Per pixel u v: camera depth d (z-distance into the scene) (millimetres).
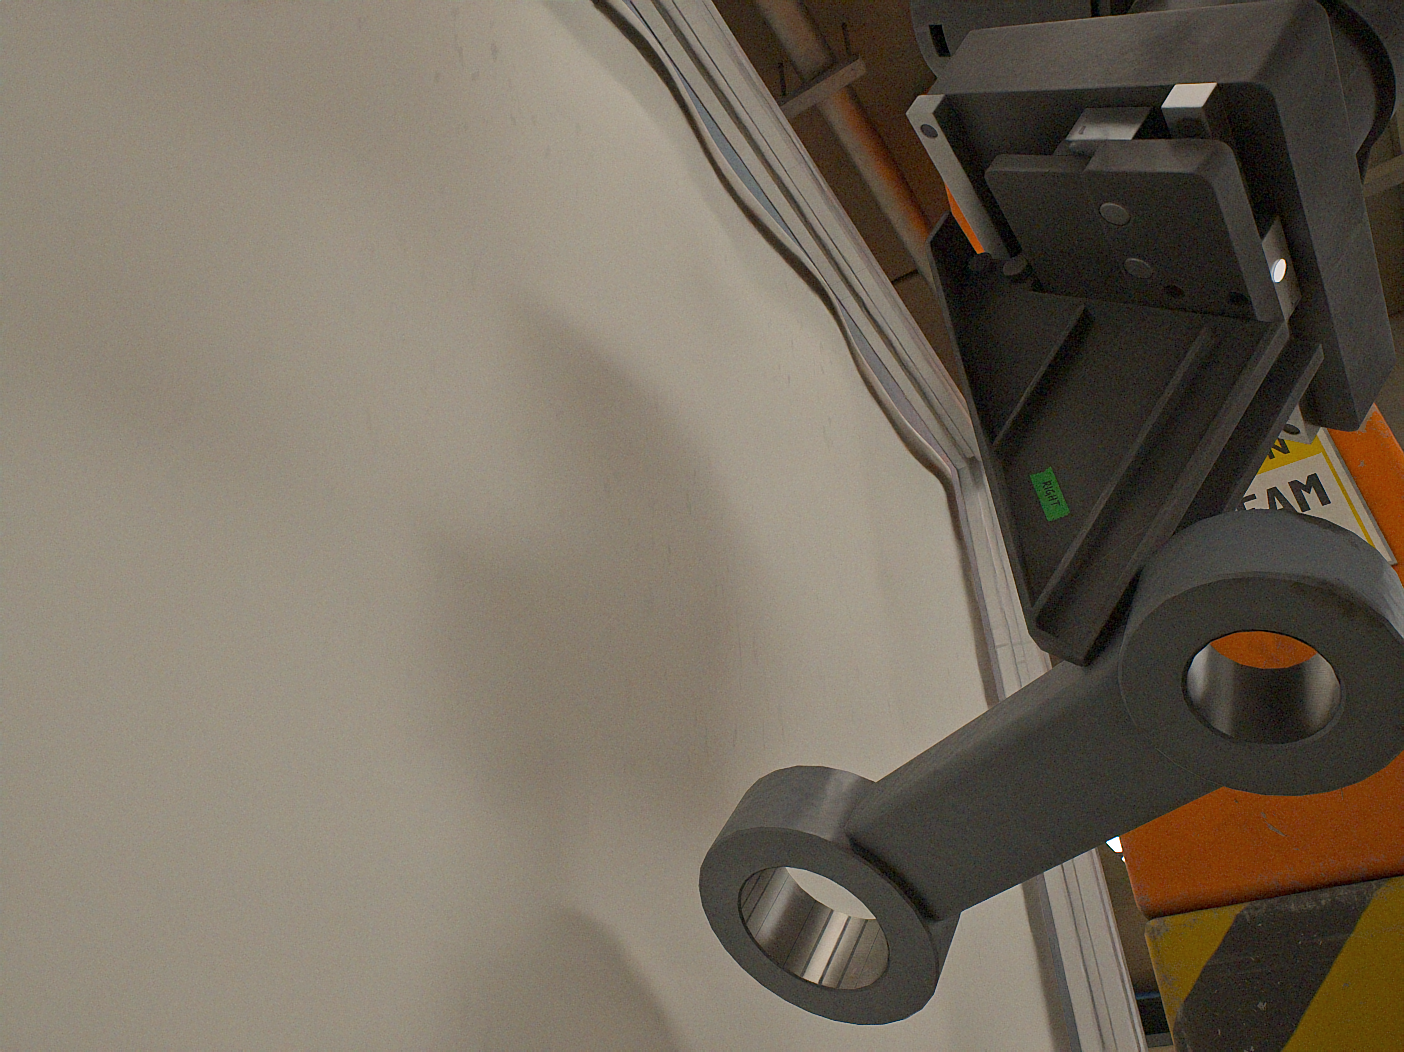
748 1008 317
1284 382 194
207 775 187
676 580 373
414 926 232
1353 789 976
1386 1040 867
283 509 226
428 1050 224
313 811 210
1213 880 1003
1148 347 198
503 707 285
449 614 279
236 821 190
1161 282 195
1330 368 212
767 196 635
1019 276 225
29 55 222
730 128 599
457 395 316
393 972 222
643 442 394
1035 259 218
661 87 566
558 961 263
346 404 258
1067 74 189
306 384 245
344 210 283
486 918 252
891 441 771
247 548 212
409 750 247
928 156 2104
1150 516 179
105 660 178
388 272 295
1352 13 201
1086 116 186
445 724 263
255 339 235
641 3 542
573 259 414
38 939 153
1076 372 205
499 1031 242
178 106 246
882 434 753
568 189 435
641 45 565
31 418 186
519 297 372
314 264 263
